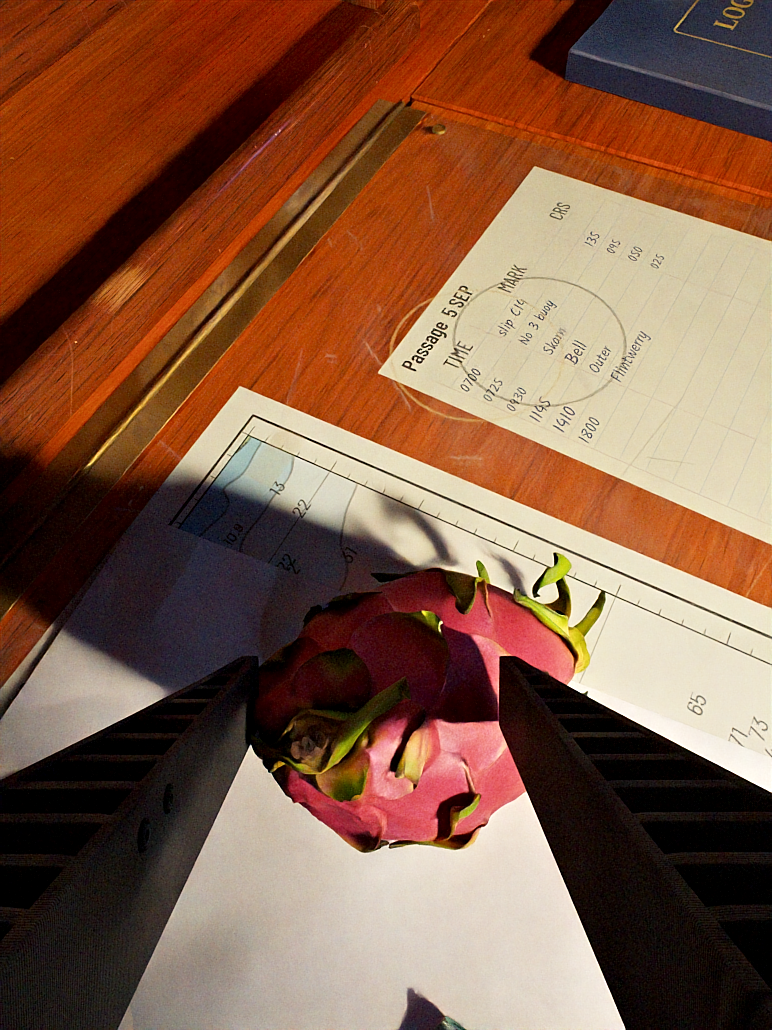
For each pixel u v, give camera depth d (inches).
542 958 8.38
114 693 10.14
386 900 8.74
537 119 16.23
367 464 11.93
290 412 12.52
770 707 9.74
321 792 5.96
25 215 15.40
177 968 8.49
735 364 12.59
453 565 10.97
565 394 12.44
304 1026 8.16
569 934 8.48
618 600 10.58
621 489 11.49
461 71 17.26
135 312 13.05
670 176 15.09
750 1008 2.12
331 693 6.23
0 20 6.09
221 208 13.99
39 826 3.26
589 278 13.75
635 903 3.06
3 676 10.44
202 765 4.66
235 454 12.14
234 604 10.71
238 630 10.51
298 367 13.02
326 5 18.99
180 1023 8.23
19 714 10.05
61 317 13.89
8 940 2.36
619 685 9.97
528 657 7.51
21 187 15.87
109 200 15.52
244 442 12.25
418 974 8.36
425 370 12.84
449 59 17.53
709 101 15.52
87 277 14.39
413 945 8.50
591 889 3.71
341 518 11.45
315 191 15.31
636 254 14.00
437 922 8.60
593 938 3.68
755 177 14.95
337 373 12.91
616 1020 8.06
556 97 16.59
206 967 8.49
